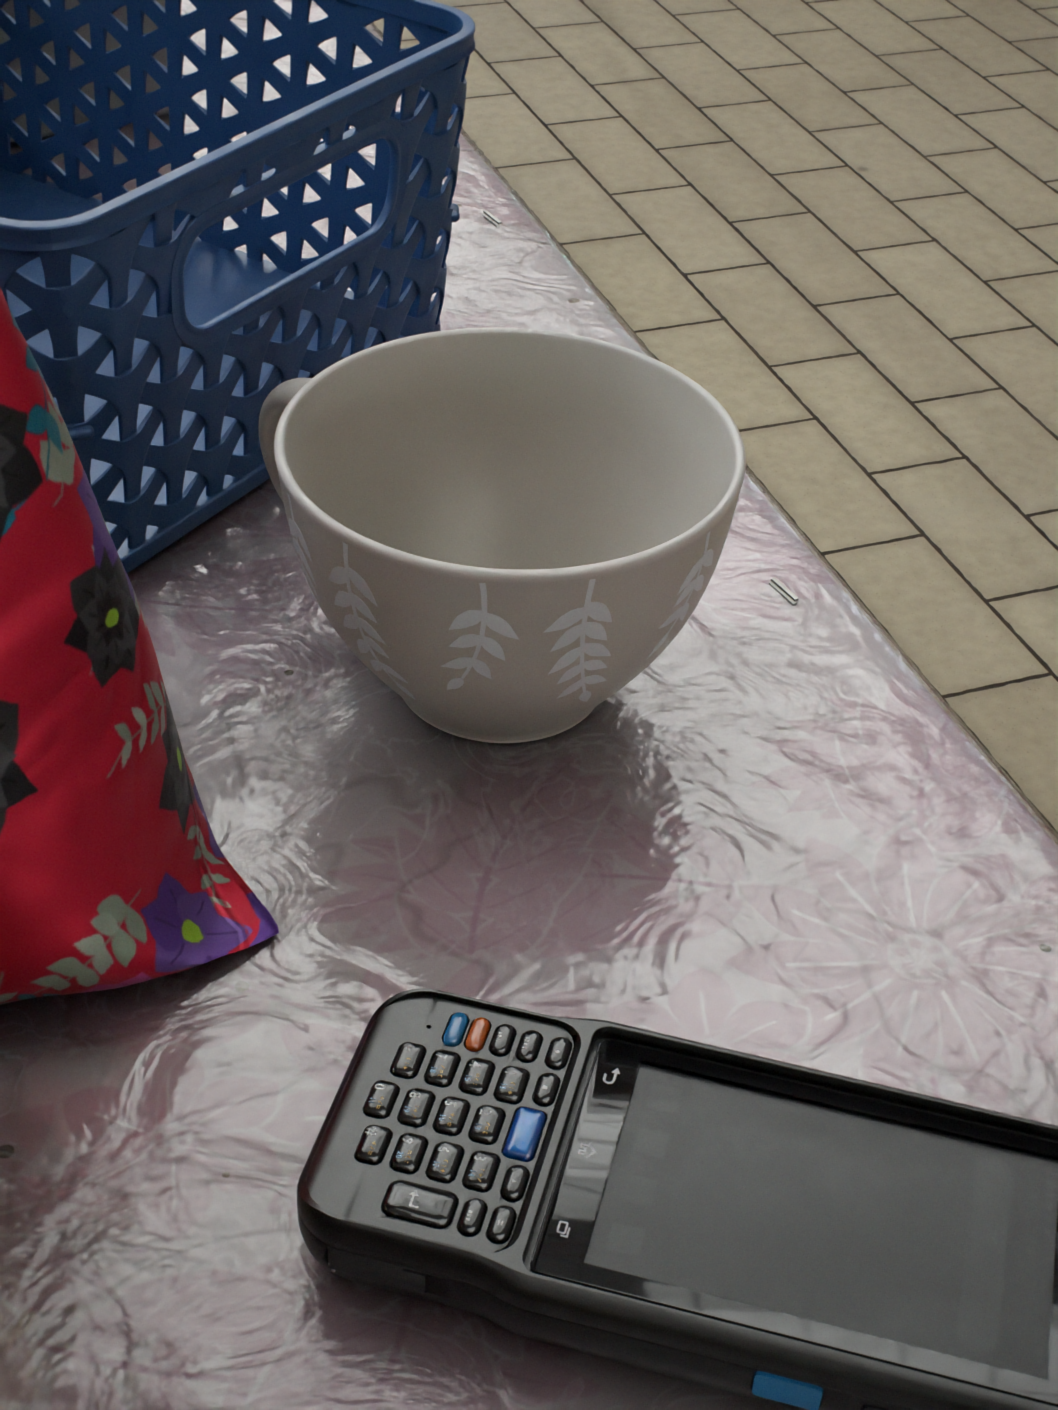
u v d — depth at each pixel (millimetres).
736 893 482
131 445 549
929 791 515
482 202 784
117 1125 419
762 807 507
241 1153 415
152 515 574
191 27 683
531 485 555
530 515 556
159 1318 383
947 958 468
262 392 593
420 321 654
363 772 512
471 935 467
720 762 521
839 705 542
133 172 732
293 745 519
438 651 470
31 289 502
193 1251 395
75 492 413
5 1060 432
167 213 518
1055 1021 453
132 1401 369
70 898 426
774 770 519
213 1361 376
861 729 534
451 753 519
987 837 502
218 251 722
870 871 490
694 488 521
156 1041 438
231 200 539
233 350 572
